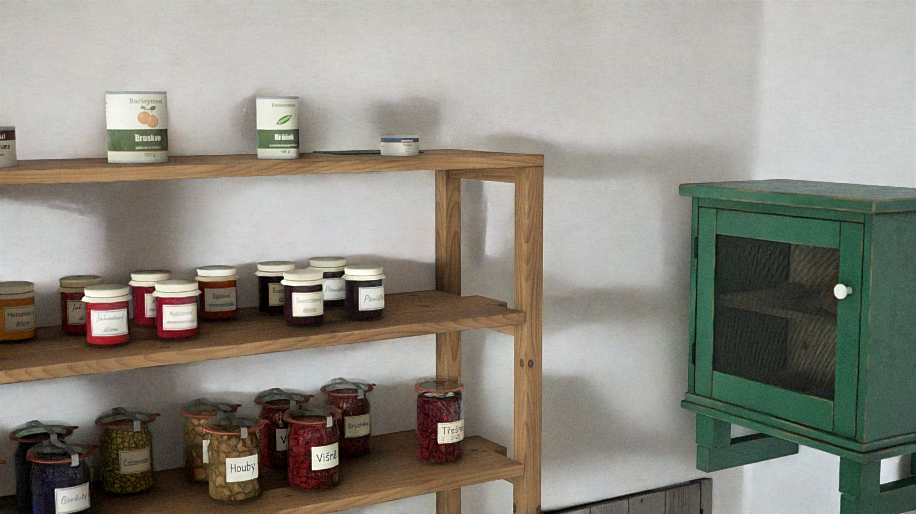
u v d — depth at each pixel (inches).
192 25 89.99
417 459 94.74
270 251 95.17
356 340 84.63
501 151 105.60
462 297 98.94
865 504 99.34
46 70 84.84
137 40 87.97
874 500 99.89
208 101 91.25
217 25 91.00
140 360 76.64
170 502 84.65
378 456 95.56
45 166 75.44
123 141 78.87
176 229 90.98
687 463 121.20
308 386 98.14
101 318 78.25
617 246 113.55
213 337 82.26
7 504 84.28
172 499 85.28
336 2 95.91
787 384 103.92
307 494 86.33
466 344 105.78
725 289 114.27
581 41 108.89
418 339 103.15
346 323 87.39
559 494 113.00
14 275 85.15
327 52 95.95
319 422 85.89
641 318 116.03
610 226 112.86
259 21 92.71
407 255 101.72
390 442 99.49
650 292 116.29
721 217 108.81
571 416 112.78
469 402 106.59
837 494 115.97
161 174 76.10
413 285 102.34
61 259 86.75
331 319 89.01
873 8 108.75
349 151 94.67
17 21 83.50
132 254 89.42
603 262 112.87
